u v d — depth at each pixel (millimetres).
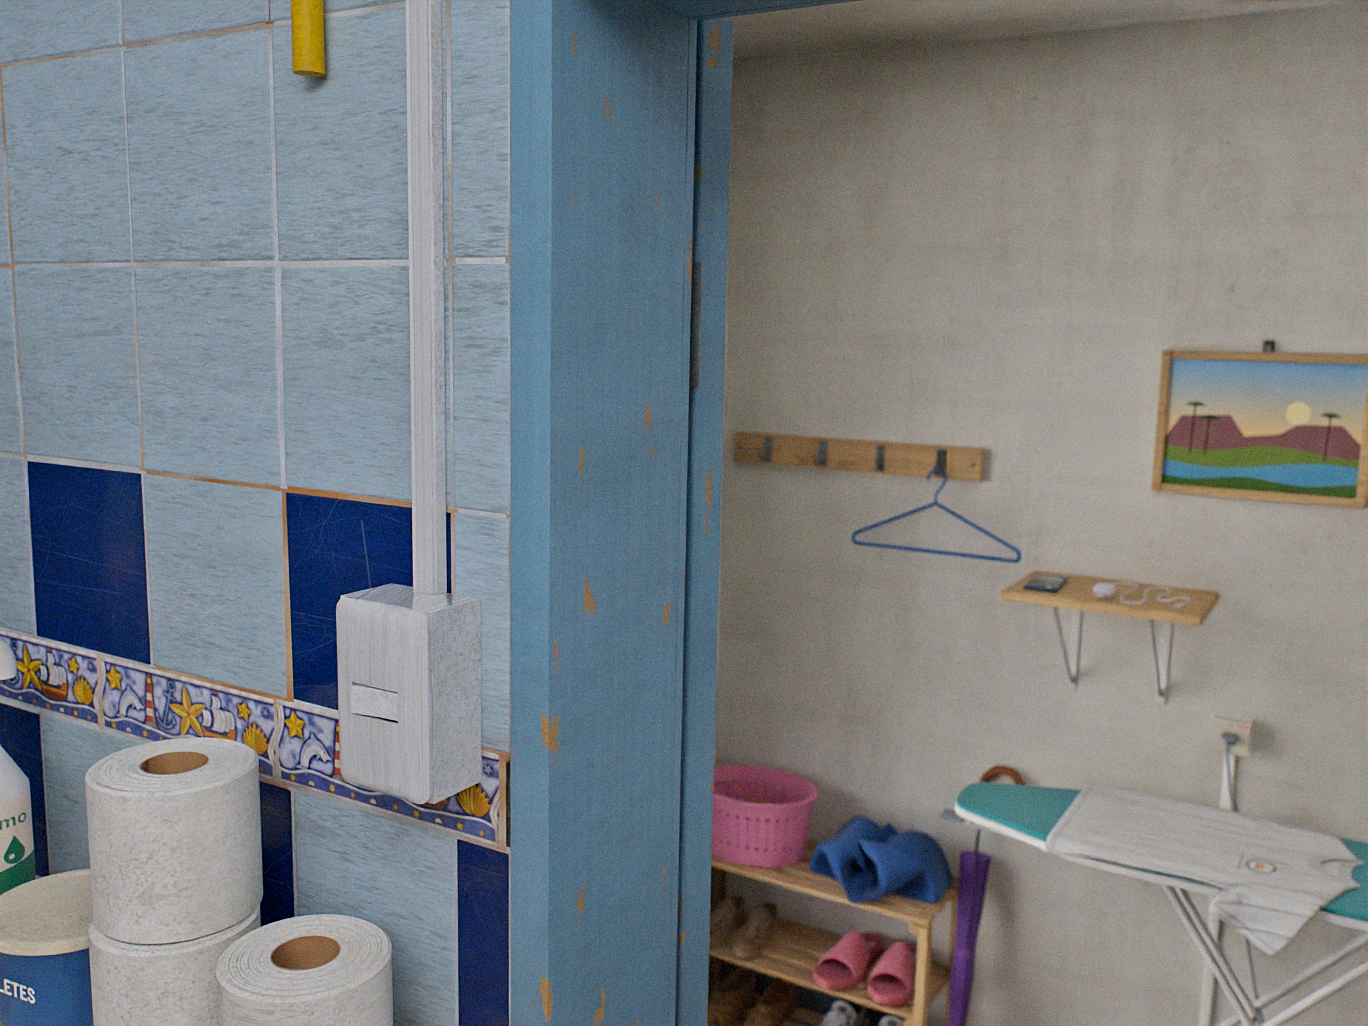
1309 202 2363
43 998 815
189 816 741
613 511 767
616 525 771
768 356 3001
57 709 993
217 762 785
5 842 912
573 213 700
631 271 758
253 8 781
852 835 2848
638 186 756
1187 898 2437
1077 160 2573
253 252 809
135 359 887
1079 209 2583
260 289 810
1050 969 2821
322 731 832
